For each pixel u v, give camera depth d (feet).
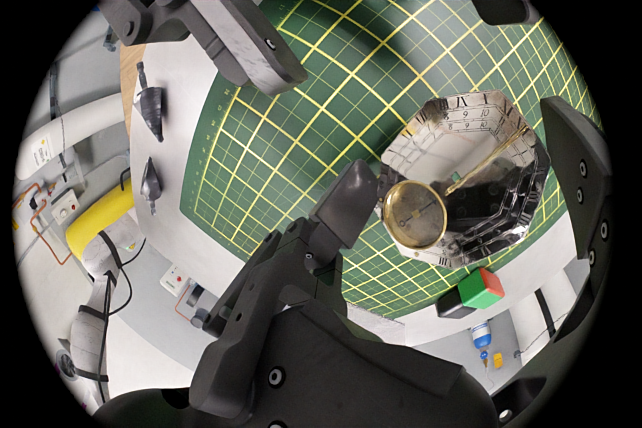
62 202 1.307
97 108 1.309
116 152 2.974
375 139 0.300
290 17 0.190
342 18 0.180
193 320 3.315
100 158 2.429
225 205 0.483
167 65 0.264
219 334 0.190
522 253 0.337
